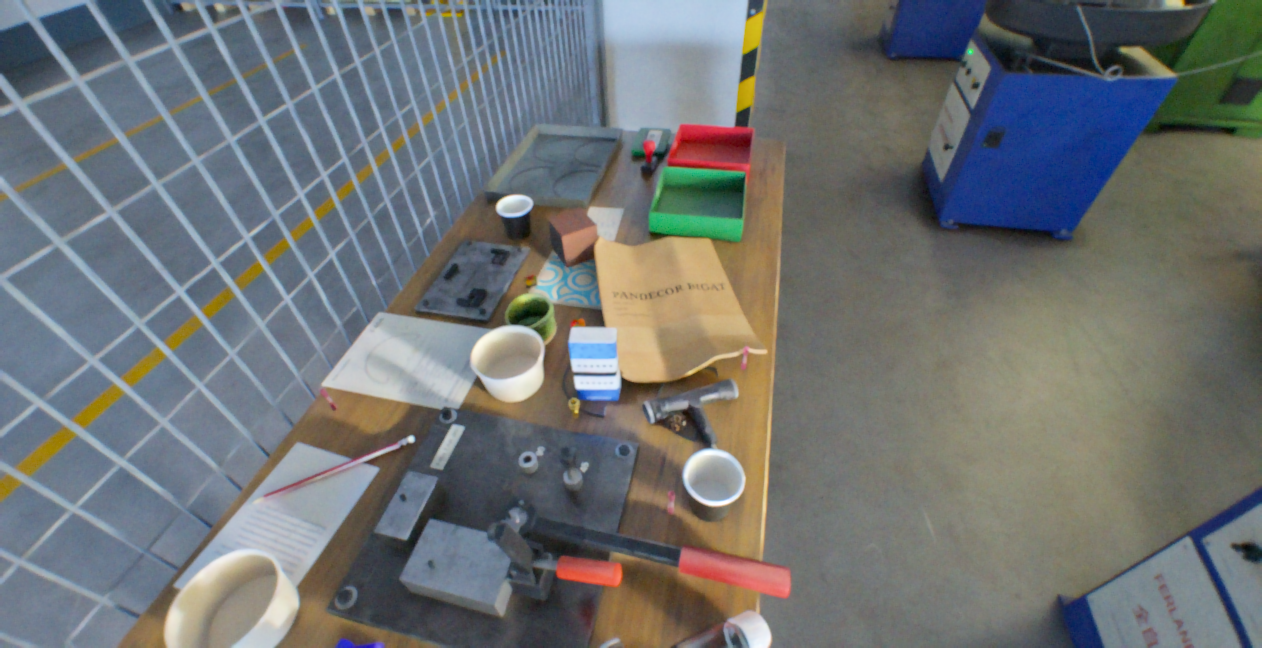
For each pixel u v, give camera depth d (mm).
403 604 508
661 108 1998
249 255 2351
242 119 3458
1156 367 1662
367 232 2431
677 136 1117
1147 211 2242
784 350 1791
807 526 1361
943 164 2253
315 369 1839
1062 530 1320
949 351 1750
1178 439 1482
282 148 3116
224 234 2484
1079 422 1536
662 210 982
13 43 4452
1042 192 2051
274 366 1859
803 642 1175
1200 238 2098
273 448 1614
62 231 2574
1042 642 1154
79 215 2675
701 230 908
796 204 2413
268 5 621
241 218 2579
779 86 3386
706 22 1755
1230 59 2455
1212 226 2148
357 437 663
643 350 728
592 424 660
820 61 3665
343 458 642
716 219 886
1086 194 2017
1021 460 1459
